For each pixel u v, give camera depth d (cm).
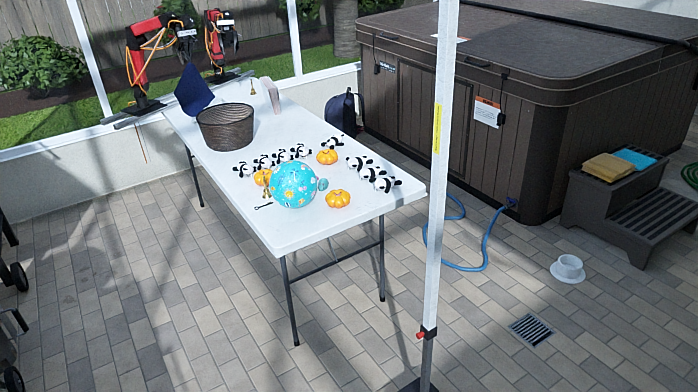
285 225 167.7
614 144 287.6
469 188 313.1
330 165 204.1
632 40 272.2
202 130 216.7
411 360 203.7
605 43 270.5
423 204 306.9
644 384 186.4
